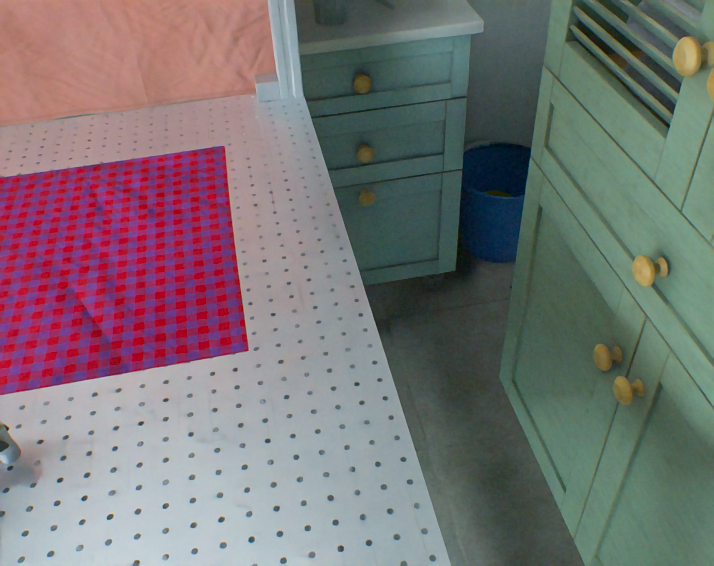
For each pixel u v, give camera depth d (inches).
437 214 69.82
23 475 26.94
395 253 72.10
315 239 36.90
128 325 32.71
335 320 32.38
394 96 60.13
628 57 34.79
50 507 25.86
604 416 43.71
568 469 51.93
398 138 63.27
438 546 24.05
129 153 44.25
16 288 35.04
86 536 24.93
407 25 56.55
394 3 60.16
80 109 48.17
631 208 37.13
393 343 73.49
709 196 30.04
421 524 24.68
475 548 56.45
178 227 38.18
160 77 47.64
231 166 42.57
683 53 28.10
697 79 29.57
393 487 25.82
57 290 34.79
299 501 25.57
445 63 59.36
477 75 79.01
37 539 24.93
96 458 27.36
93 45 45.33
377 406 28.60
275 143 44.32
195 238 37.38
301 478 26.40
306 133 45.18
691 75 28.44
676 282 34.10
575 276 45.34
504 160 83.34
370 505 25.32
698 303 32.60
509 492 60.01
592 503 47.75
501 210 75.85
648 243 36.03
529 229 51.03
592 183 40.99
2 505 26.02
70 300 34.19
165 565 24.00
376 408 28.53
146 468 26.92
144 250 36.83
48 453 27.64
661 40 35.87
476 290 78.85
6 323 33.20
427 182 66.67
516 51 78.00
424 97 60.74
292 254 36.07
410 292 79.11
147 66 46.95
